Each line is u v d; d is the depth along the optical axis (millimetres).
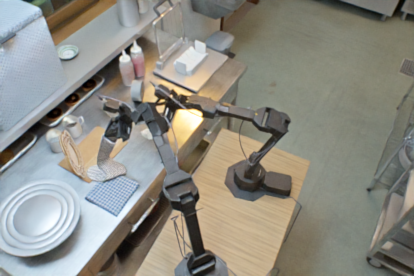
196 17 2764
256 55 3252
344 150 2613
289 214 1559
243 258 1433
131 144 1529
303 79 3072
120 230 1403
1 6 1267
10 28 1197
